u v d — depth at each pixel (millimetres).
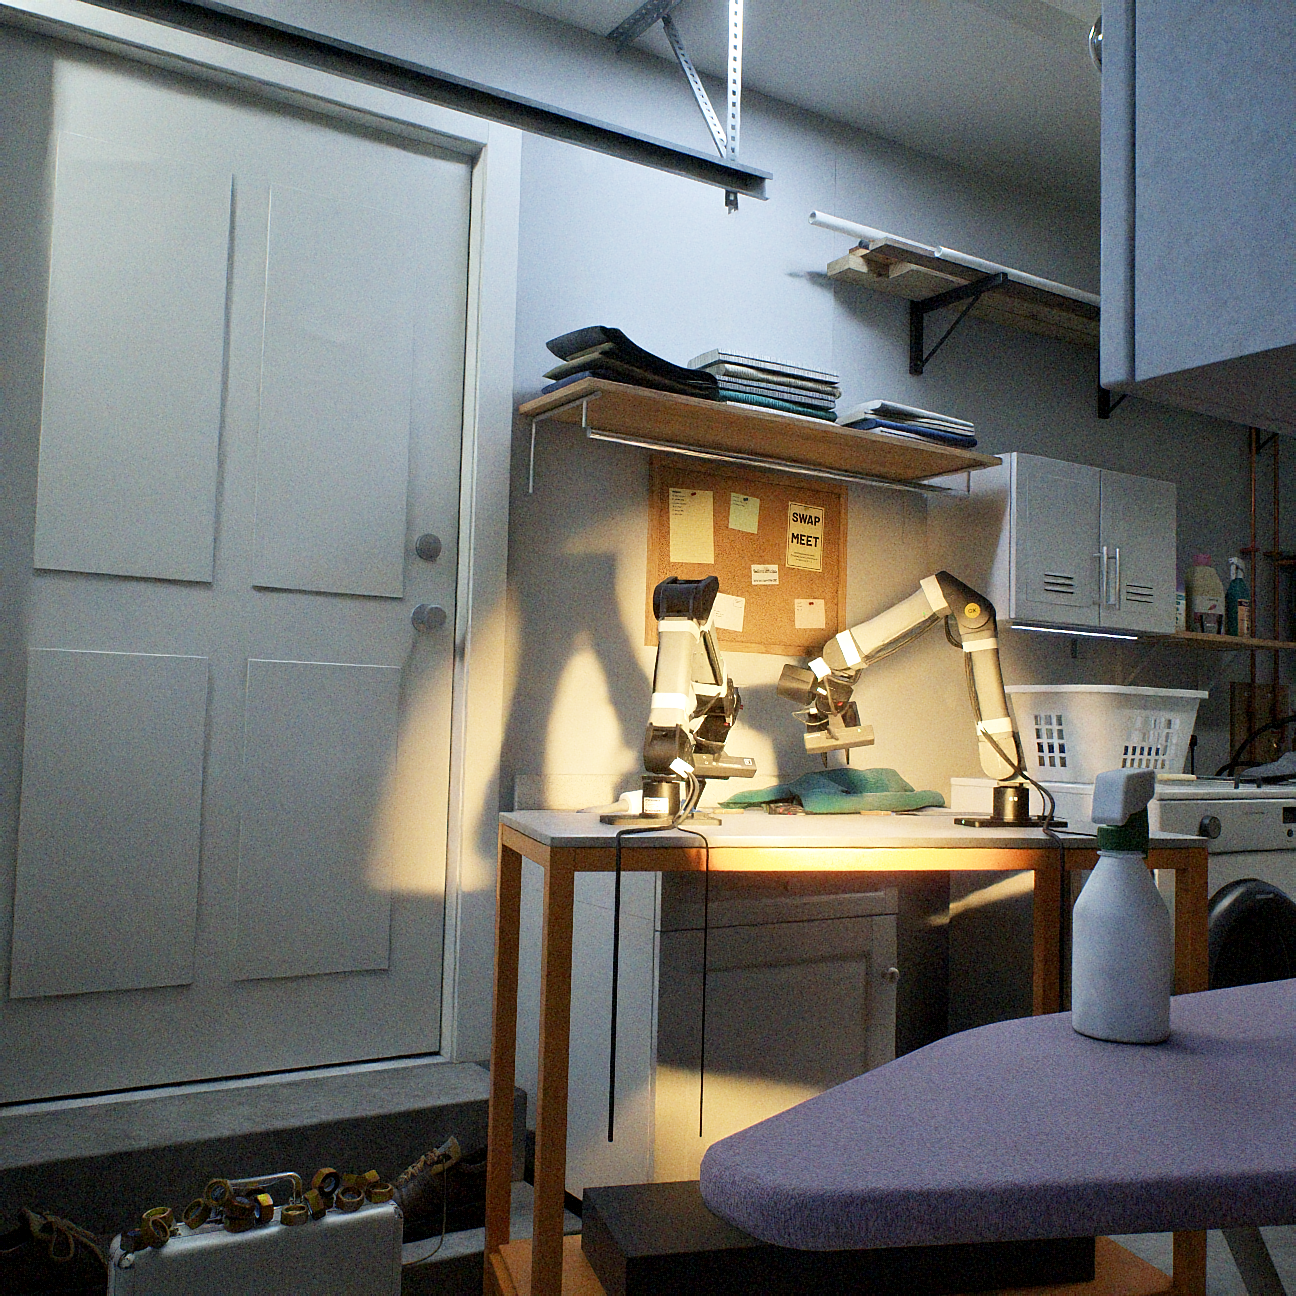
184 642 2582
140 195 2561
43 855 2425
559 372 2871
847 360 3499
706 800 3173
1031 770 3438
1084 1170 649
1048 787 3232
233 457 2648
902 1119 727
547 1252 1777
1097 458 4053
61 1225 1984
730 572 3247
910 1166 649
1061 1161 662
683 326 3210
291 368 2715
